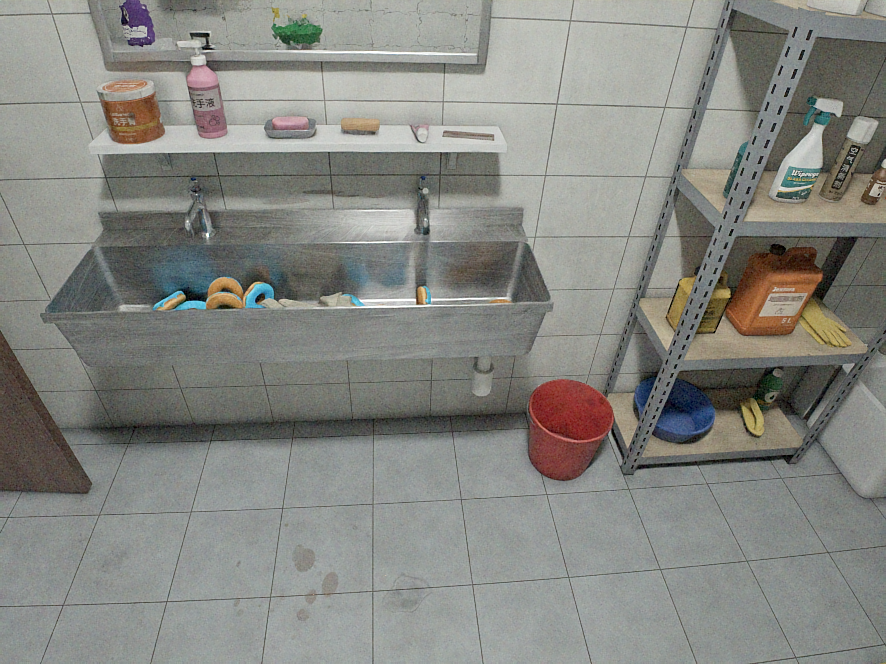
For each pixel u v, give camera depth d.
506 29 1.311
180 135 1.326
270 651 1.485
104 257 1.478
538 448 1.908
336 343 1.383
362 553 1.722
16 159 1.391
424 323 1.359
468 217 1.613
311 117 1.403
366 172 1.511
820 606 1.635
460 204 1.599
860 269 1.891
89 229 1.538
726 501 1.921
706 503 1.912
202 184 1.488
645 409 1.809
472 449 2.057
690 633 1.566
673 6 1.306
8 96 1.293
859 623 1.595
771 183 1.532
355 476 1.942
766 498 1.935
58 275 1.621
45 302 1.677
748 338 1.731
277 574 1.655
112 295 1.530
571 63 1.374
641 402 2.105
